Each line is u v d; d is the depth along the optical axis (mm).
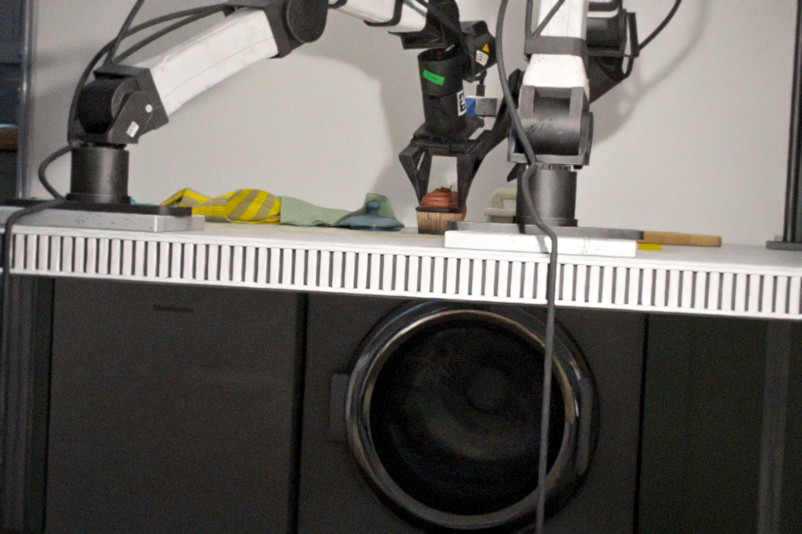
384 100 2507
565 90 1606
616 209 2462
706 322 2609
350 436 2681
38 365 2772
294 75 2525
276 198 2213
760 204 2431
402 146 2505
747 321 2599
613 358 2655
